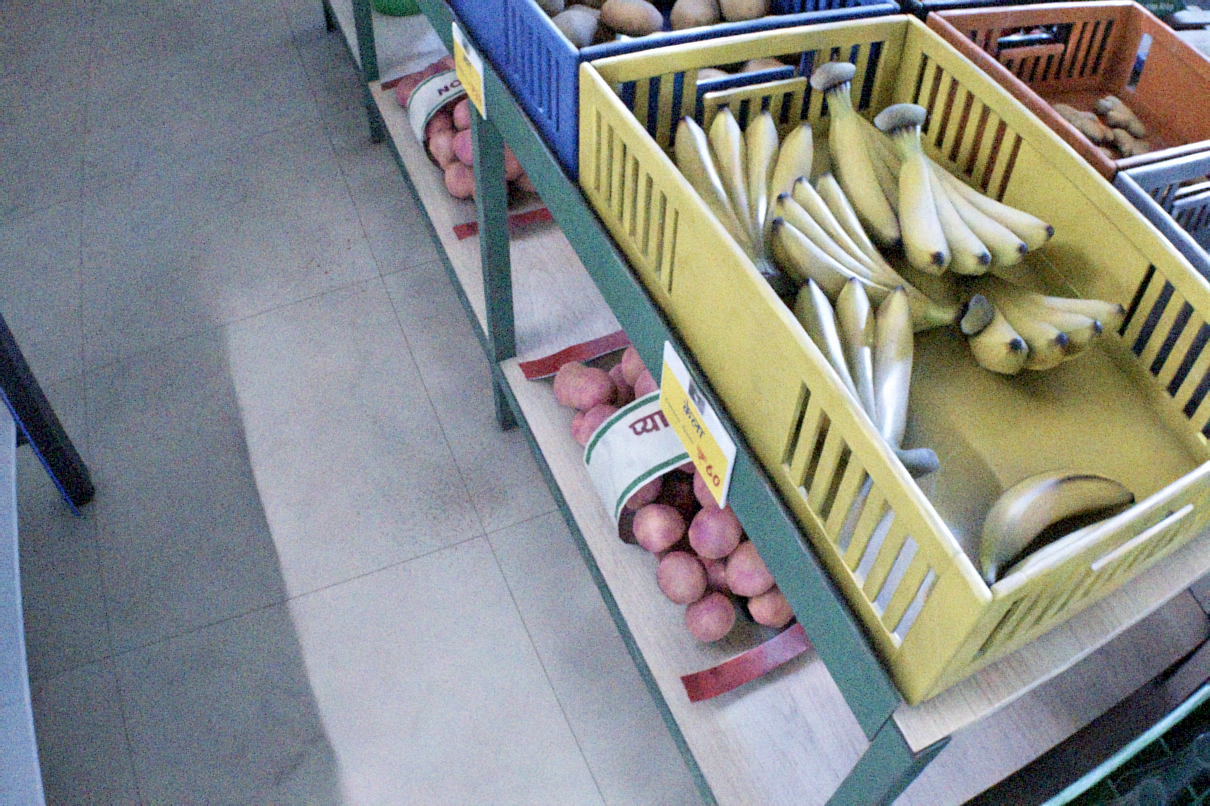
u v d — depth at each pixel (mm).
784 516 637
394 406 1575
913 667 550
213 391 1590
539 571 1389
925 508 499
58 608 1312
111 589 1340
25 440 1283
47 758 1158
